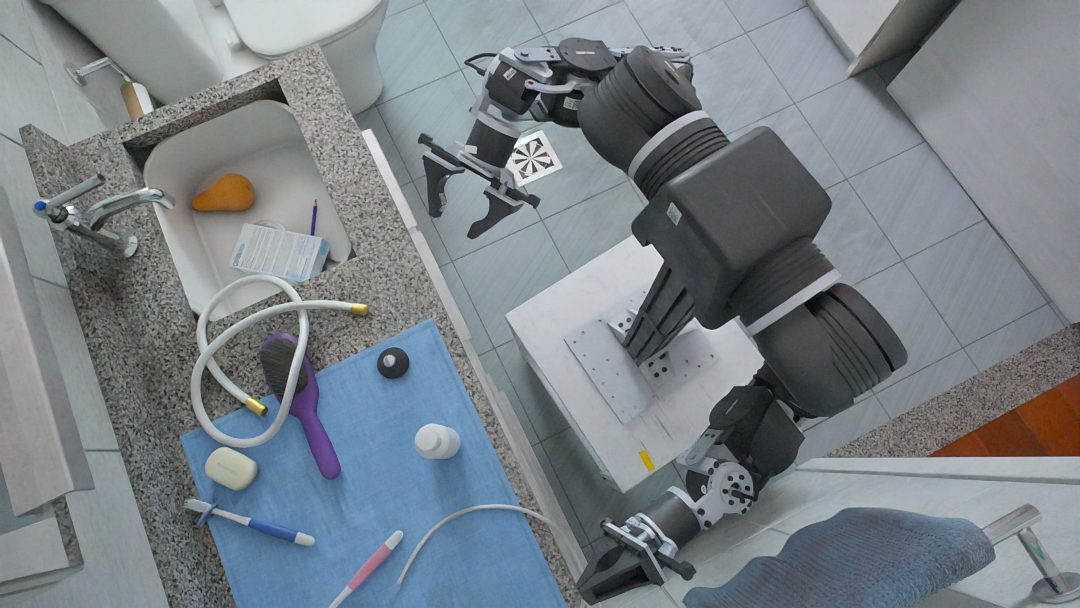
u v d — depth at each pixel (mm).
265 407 864
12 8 1067
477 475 850
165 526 782
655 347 1041
